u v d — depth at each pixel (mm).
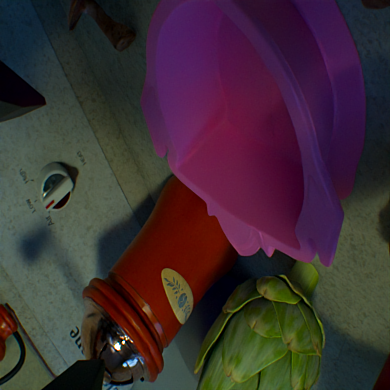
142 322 389
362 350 403
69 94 468
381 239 315
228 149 345
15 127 451
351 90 266
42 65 450
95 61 459
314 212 261
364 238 327
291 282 378
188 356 446
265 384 325
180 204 434
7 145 451
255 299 348
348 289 371
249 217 317
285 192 317
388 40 234
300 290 355
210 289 487
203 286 436
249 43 297
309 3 253
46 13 443
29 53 442
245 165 336
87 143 487
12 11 426
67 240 499
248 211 320
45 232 486
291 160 327
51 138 469
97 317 395
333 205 249
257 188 326
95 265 520
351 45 251
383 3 205
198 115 334
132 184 522
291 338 332
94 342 392
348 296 376
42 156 469
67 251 502
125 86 444
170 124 323
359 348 404
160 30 271
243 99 330
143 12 365
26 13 433
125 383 421
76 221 499
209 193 333
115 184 511
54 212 487
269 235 306
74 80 470
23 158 461
